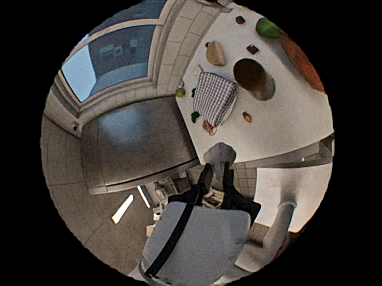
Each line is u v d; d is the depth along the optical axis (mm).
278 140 113
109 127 442
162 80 511
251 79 67
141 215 1319
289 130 75
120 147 455
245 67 61
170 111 675
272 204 129
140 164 485
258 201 214
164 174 528
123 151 458
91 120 354
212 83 203
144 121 572
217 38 99
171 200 96
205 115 279
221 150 117
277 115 101
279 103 83
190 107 469
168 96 747
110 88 357
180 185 3380
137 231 645
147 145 538
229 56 132
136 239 410
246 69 62
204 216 51
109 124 446
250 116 179
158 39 173
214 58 163
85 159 265
